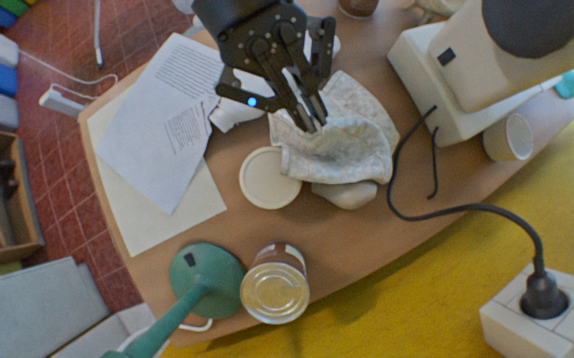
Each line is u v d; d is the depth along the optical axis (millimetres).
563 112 330
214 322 321
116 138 329
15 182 980
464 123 254
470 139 328
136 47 1114
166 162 327
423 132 329
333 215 326
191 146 325
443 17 336
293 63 172
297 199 326
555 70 110
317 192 302
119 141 329
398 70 319
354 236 325
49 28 1132
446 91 255
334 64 332
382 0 336
